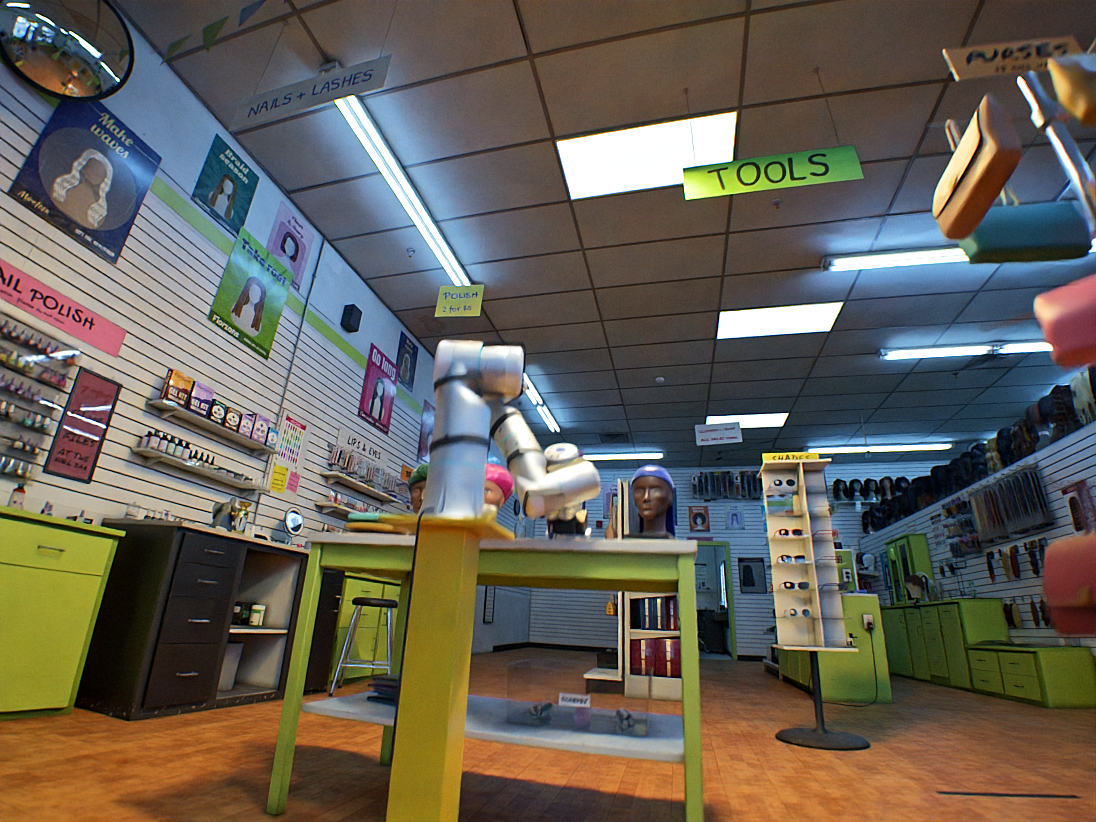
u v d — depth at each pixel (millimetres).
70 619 2139
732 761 2274
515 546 1476
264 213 3910
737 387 7040
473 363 1166
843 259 4407
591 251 4628
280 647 3184
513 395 1207
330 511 4541
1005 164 790
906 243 4207
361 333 5160
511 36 2883
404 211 4283
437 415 1143
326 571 3493
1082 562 643
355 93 2314
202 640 2534
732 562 9792
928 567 6556
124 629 2329
